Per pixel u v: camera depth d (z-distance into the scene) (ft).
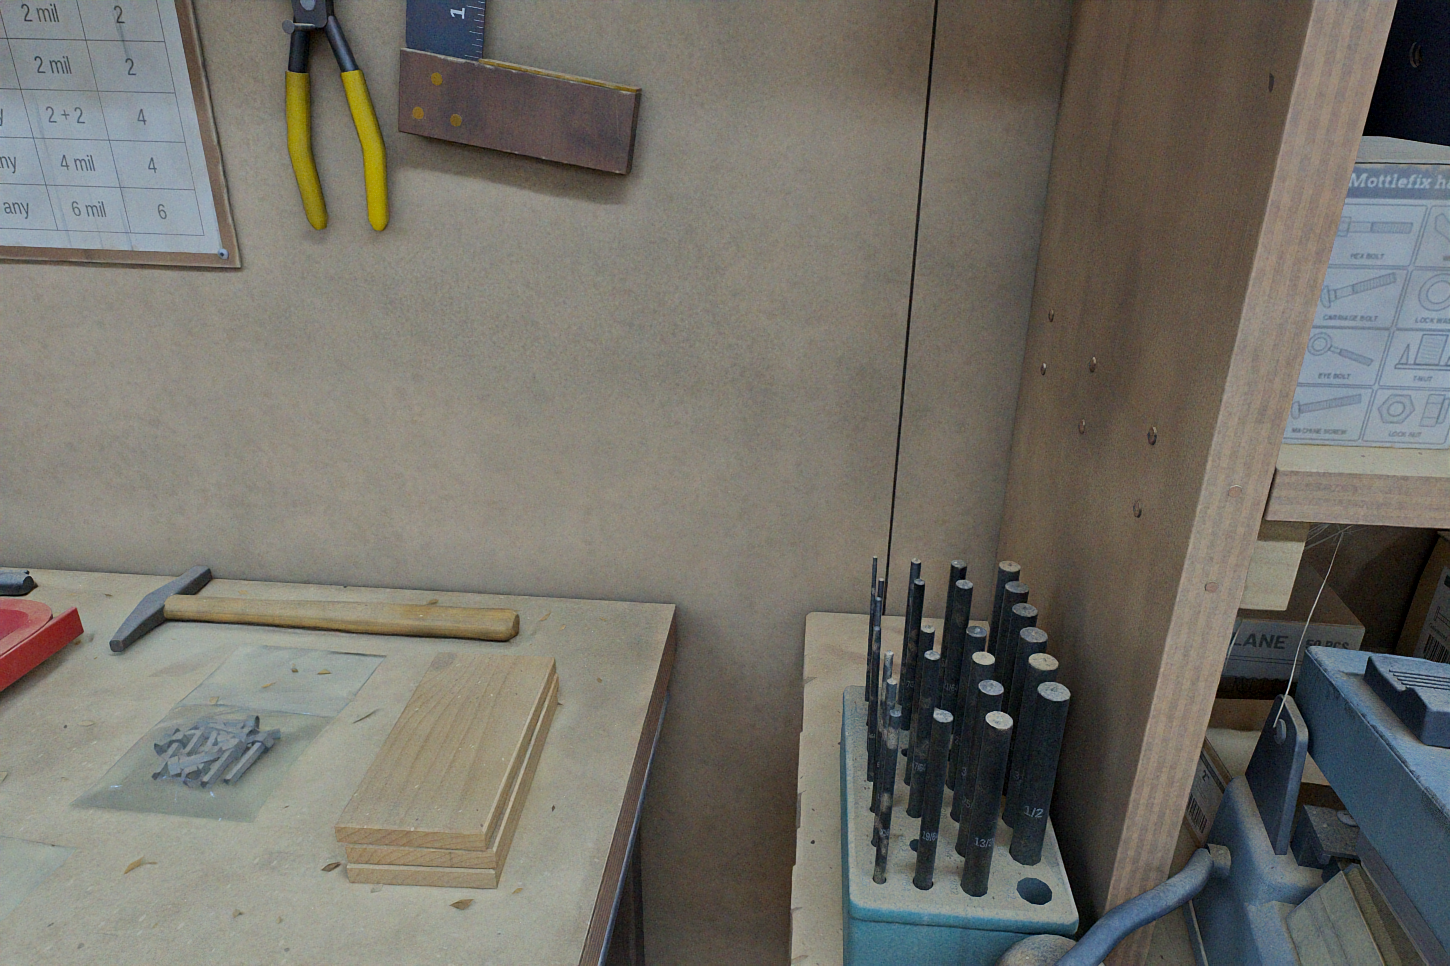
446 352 2.072
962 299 1.928
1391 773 1.009
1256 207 0.941
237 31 1.843
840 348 1.991
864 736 1.599
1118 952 1.328
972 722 1.350
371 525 2.265
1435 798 0.926
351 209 1.963
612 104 1.778
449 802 1.496
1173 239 1.156
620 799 1.672
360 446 2.182
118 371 2.159
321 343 2.089
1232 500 1.046
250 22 1.834
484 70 1.773
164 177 1.957
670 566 2.238
